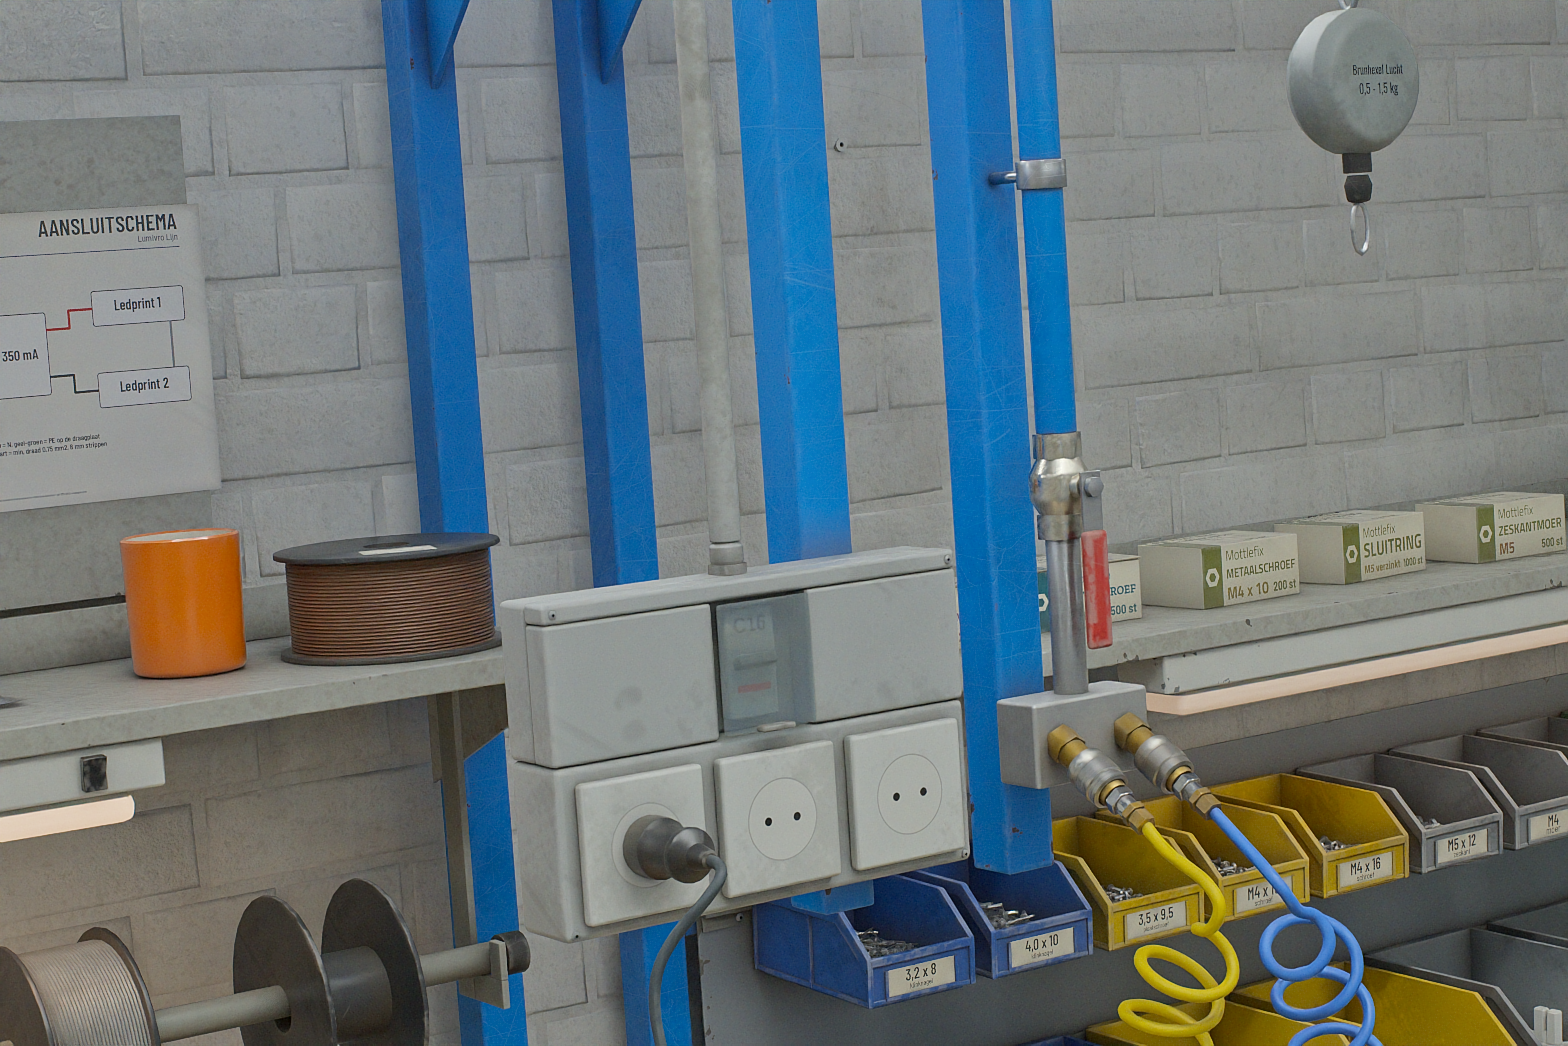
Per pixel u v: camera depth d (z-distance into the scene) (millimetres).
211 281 2259
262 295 2279
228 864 2282
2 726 1876
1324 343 2912
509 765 2417
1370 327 2947
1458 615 2607
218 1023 2052
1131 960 2698
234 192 2265
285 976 2078
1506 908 2977
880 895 2473
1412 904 2900
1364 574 2645
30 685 2066
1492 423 3056
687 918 1692
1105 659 2373
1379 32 2223
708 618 1797
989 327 1977
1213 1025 1843
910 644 1883
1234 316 2844
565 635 1742
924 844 1884
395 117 2284
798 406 1893
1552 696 3003
